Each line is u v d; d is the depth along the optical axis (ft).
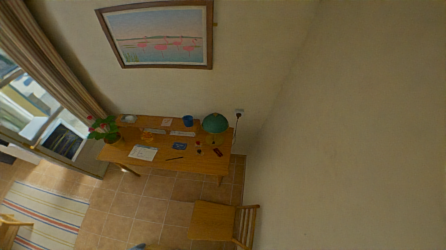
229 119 4.247
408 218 0.506
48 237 4.046
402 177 0.602
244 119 4.175
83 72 2.828
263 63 2.485
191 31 1.985
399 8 0.501
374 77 0.820
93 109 3.526
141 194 5.528
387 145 0.727
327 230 1.057
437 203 0.402
